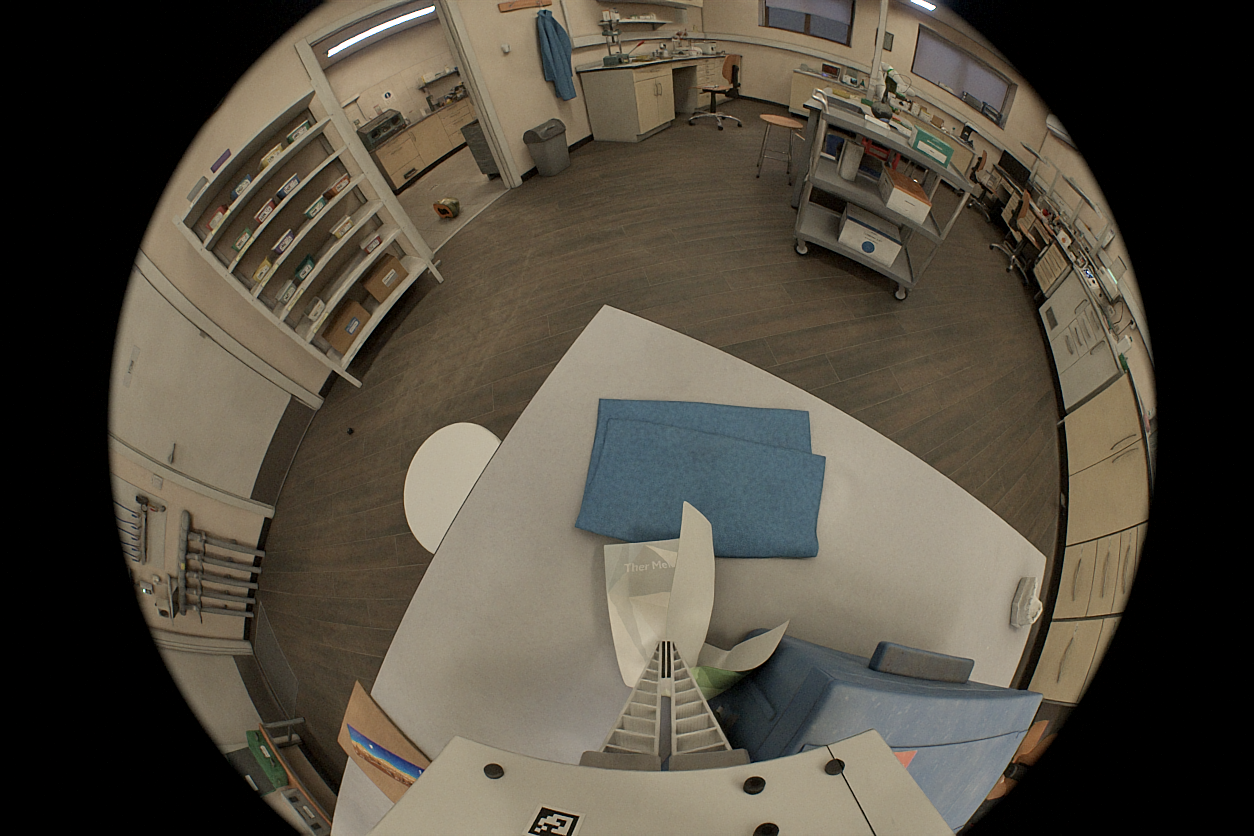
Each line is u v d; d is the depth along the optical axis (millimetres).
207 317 511
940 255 1485
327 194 828
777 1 1186
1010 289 1328
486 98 1338
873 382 1182
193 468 571
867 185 1048
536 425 323
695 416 304
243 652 711
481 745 59
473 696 221
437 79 2244
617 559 241
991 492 884
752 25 1752
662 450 294
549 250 1704
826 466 274
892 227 1155
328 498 1272
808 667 117
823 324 1317
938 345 1210
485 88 1261
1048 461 808
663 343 343
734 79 1820
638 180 1957
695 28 2043
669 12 1582
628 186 1929
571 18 1127
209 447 701
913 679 106
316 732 645
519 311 1532
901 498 250
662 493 280
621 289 1503
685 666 135
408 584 1071
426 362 1499
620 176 2013
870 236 1176
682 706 102
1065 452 728
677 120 2602
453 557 280
